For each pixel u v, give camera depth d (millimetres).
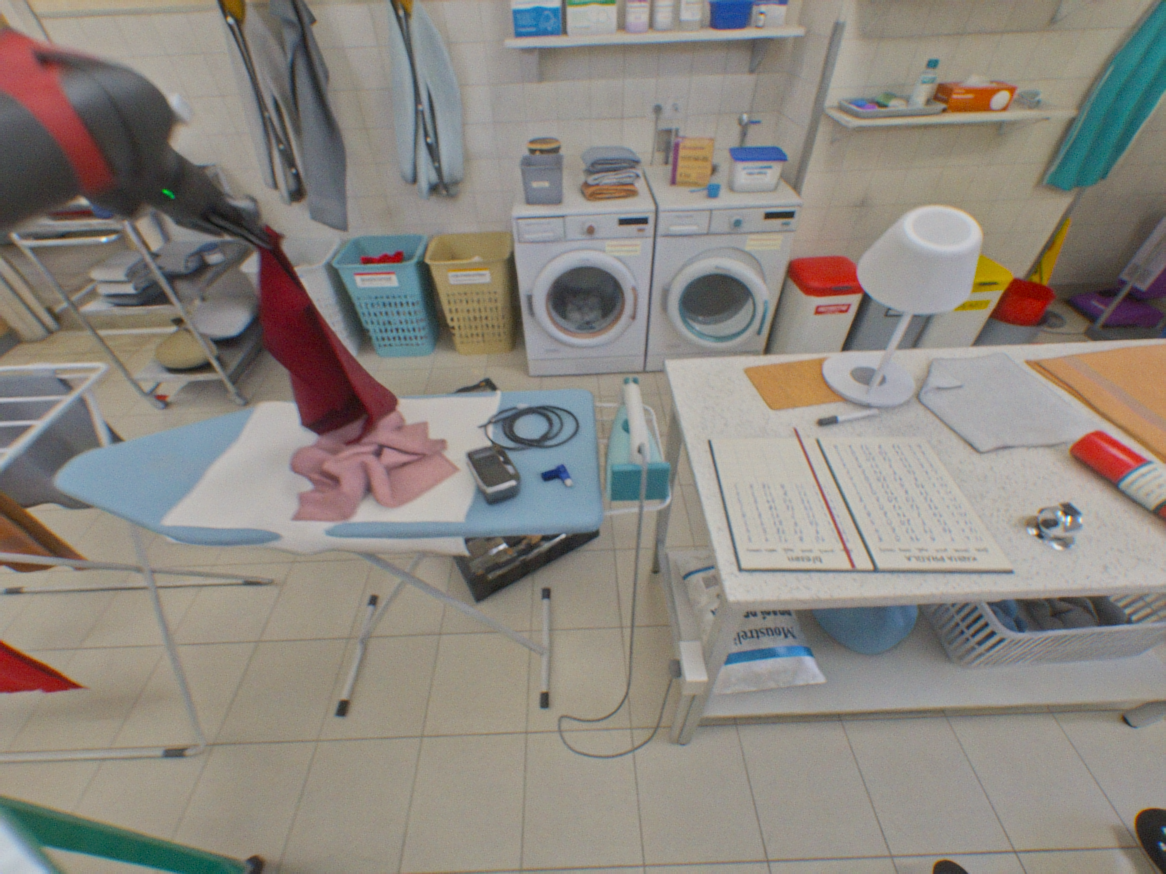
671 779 1342
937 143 2084
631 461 848
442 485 928
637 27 1993
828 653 1354
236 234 736
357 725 1461
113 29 2073
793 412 1073
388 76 2207
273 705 1508
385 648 1623
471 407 1085
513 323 2856
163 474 972
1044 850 1214
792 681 1276
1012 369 1148
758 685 1272
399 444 959
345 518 875
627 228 2107
